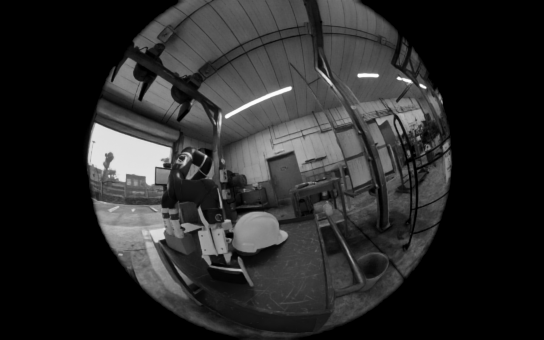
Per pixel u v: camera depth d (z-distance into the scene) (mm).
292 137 4206
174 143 2713
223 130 3961
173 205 527
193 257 235
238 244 314
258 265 233
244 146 4942
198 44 788
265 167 4376
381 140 862
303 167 3848
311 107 3628
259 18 610
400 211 533
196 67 1265
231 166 5007
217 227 267
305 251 267
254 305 62
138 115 1136
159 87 1130
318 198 3023
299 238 372
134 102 823
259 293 106
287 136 4288
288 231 471
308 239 342
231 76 1839
